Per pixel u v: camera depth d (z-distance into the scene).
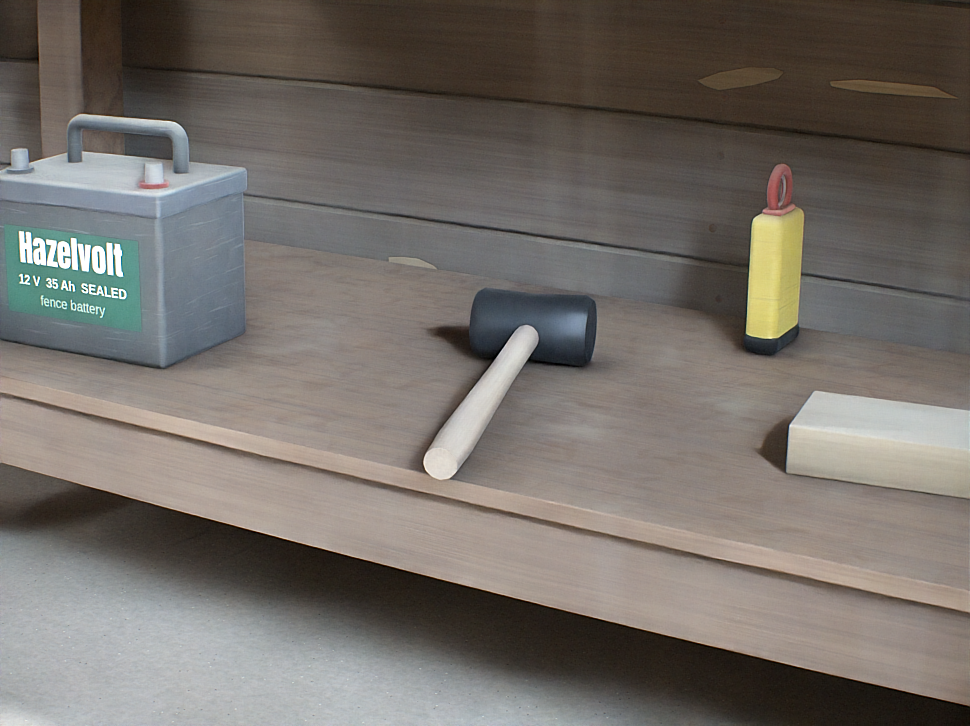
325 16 1.883
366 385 1.451
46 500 1.844
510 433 1.342
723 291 1.727
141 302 1.472
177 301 1.483
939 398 1.433
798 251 1.555
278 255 1.875
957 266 1.596
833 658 1.138
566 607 1.236
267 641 1.537
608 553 1.207
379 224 1.916
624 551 1.200
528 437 1.334
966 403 1.421
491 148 1.820
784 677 1.478
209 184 1.496
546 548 1.232
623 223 1.764
